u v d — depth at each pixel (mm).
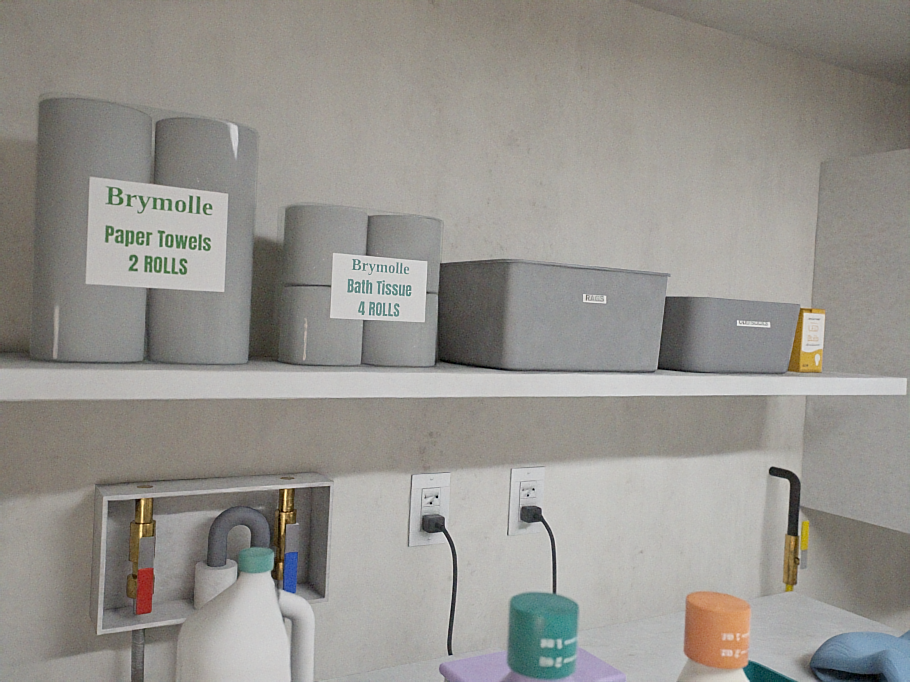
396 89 1256
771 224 1699
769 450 1727
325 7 1193
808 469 1768
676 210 1562
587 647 1295
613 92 1471
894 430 1608
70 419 1047
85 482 1059
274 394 892
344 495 1242
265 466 1178
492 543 1383
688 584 1623
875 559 1931
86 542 1063
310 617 818
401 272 1057
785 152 1710
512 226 1375
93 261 868
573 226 1440
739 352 1329
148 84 1076
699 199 1591
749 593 1715
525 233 1389
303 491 1205
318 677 1235
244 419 1160
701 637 731
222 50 1122
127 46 1062
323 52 1194
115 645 1087
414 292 1067
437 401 1317
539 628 635
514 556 1407
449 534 1264
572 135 1429
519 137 1374
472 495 1359
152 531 1059
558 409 1441
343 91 1213
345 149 1218
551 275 1116
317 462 1218
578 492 1472
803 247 1753
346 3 1209
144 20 1071
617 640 1330
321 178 1201
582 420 1470
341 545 1244
